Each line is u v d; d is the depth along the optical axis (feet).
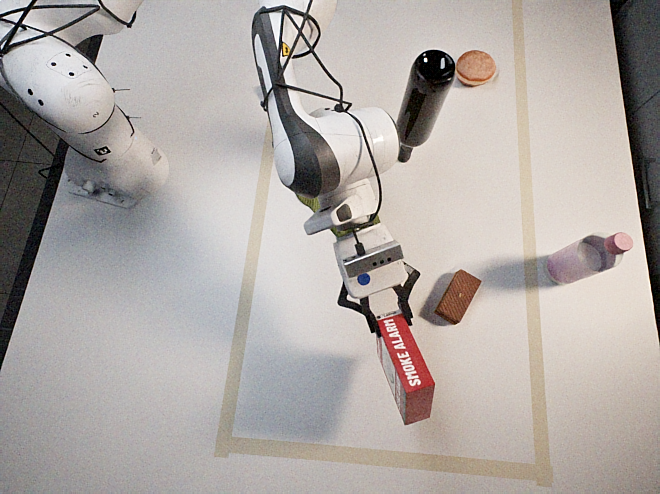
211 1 3.560
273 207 3.005
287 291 2.823
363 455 2.529
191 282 2.834
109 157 2.554
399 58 3.411
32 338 2.711
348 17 3.530
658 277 3.658
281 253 2.903
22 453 2.513
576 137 3.210
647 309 2.820
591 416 2.614
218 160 3.113
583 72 3.390
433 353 2.714
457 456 2.535
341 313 2.784
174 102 3.258
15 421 2.564
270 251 2.906
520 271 2.887
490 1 3.599
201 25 3.484
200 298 2.802
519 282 2.863
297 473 2.496
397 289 2.164
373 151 1.773
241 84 3.316
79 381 2.636
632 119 4.072
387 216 2.996
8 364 2.662
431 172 3.106
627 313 2.810
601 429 2.593
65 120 1.897
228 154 3.129
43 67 1.821
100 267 2.857
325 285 2.839
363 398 2.626
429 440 2.559
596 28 3.524
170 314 2.767
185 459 2.512
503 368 2.692
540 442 2.565
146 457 2.513
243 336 2.730
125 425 2.564
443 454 2.537
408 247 2.928
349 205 2.003
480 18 3.543
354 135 1.717
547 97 3.315
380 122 1.792
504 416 2.606
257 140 3.168
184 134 3.174
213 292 2.815
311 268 2.874
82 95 1.871
